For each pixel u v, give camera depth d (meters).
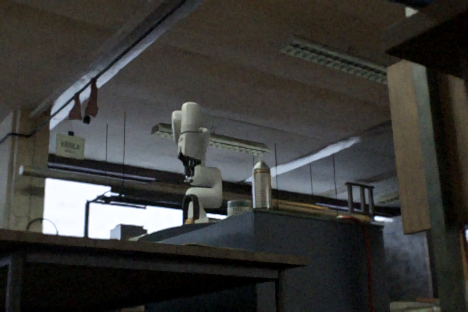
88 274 1.901
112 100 6.967
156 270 1.607
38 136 7.164
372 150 8.815
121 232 8.298
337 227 2.320
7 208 6.867
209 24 5.450
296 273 2.160
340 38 5.723
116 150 8.524
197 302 2.323
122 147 8.423
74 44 5.736
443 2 0.538
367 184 10.471
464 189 2.185
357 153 8.895
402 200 2.398
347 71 5.832
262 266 1.791
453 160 2.239
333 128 7.915
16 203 6.833
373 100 7.132
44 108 6.805
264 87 6.711
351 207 10.030
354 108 7.317
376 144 8.539
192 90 6.740
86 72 6.004
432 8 0.547
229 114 7.421
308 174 9.845
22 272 1.419
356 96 7.015
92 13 5.247
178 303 2.430
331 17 5.392
